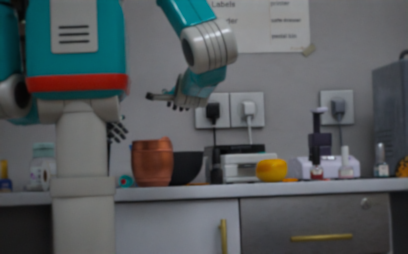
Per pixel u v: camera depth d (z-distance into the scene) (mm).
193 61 2015
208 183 2785
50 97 2082
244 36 2923
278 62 2937
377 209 2485
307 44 2952
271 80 2931
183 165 2574
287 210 2448
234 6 2922
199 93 2152
